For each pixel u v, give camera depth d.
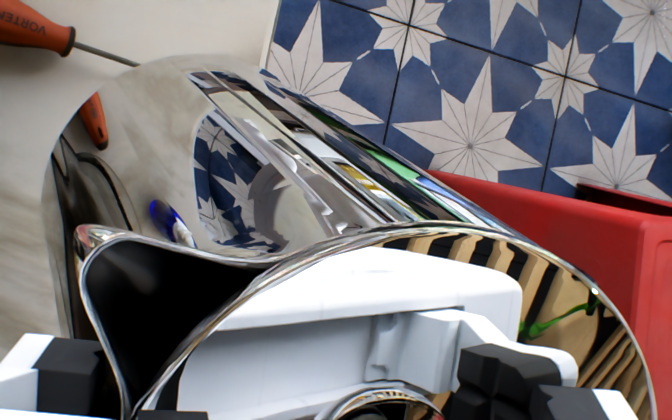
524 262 0.175
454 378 0.177
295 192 0.192
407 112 1.537
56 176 0.313
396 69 1.524
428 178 0.215
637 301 1.175
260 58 0.638
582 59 1.676
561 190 1.676
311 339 0.166
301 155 0.214
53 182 0.315
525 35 1.623
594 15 1.681
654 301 1.186
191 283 0.181
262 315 0.162
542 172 1.656
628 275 1.184
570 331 0.182
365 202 0.182
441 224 0.171
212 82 0.295
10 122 0.574
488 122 1.603
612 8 1.696
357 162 0.210
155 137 0.258
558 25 1.650
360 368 0.171
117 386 0.176
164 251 0.169
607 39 1.696
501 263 0.174
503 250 0.173
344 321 0.167
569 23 1.659
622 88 1.718
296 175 0.201
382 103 1.517
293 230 0.175
